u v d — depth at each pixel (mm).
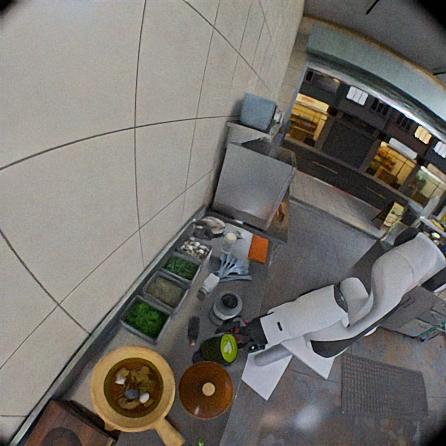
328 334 353
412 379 1122
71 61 158
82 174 271
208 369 491
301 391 1101
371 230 3674
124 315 548
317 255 2469
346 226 3438
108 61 207
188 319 626
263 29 712
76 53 157
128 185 407
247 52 686
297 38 1993
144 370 418
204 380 458
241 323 423
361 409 956
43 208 221
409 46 1169
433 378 1083
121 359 411
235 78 713
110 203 372
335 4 1211
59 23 111
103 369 370
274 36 957
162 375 407
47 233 242
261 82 1207
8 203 164
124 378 376
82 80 189
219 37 432
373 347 1445
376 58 1527
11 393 183
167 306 599
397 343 1489
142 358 430
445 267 289
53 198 233
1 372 169
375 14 1018
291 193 3991
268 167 927
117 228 429
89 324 430
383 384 1117
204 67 457
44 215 226
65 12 107
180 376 471
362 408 962
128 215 455
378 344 1476
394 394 1022
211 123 709
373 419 872
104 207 358
